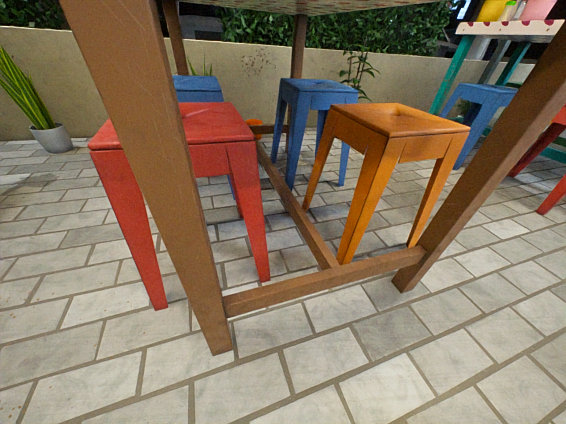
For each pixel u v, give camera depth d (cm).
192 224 25.6
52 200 92.7
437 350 56.2
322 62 164.0
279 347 54.5
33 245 73.9
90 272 67.3
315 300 64.8
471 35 133.7
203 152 39.7
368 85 187.1
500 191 124.8
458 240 89.7
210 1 83.6
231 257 75.4
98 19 13.6
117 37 14.3
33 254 71.2
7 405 43.1
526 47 152.4
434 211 104.7
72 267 68.4
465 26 132.3
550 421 46.7
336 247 82.4
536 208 112.8
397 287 69.1
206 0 81.9
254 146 42.3
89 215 86.9
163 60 15.9
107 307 59.3
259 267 63.4
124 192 39.0
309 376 50.1
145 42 14.9
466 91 132.5
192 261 29.5
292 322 59.4
